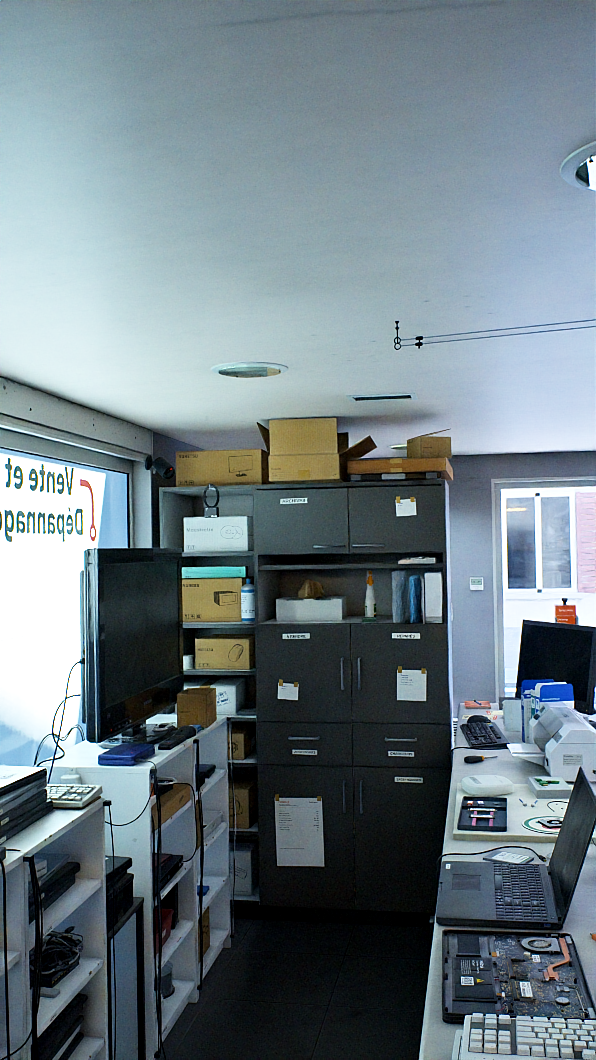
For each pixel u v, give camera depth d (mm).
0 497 3289
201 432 4675
